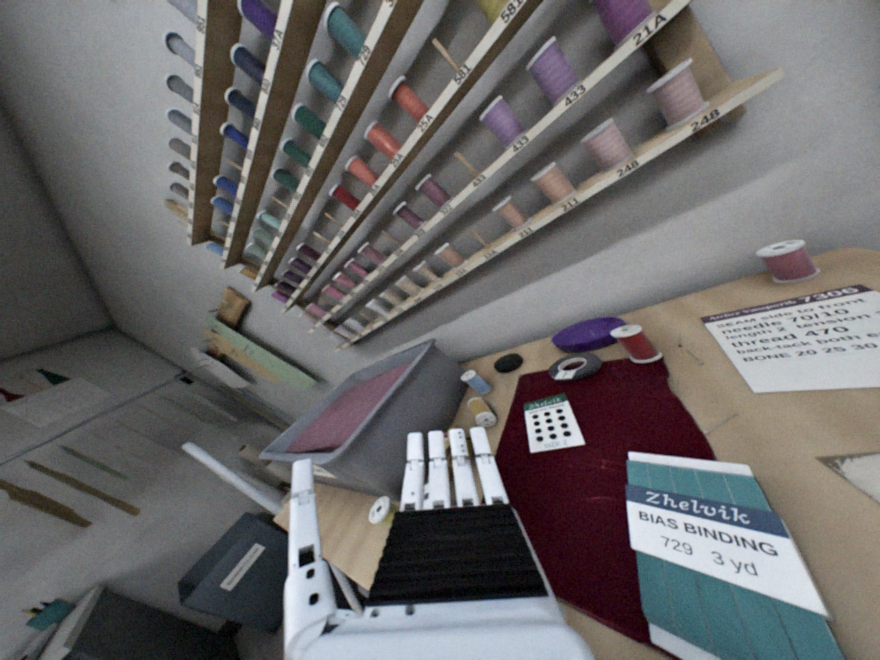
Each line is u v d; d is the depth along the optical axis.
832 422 0.158
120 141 0.571
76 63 0.477
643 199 0.319
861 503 0.127
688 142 0.274
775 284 0.275
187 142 0.508
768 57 0.225
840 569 0.115
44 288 1.164
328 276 0.626
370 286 0.597
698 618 0.119
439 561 0.112
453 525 0.133
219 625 1.389
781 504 0.141
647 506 0.162
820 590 0.114
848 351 0.184
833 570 0.116
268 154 0.422
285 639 0.093
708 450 0.182
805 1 0.203
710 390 0.218
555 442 0.263
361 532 0.315
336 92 0.310
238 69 0.385
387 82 0.332
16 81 0.561
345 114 0.322
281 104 0.358
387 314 0.558
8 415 1.326
